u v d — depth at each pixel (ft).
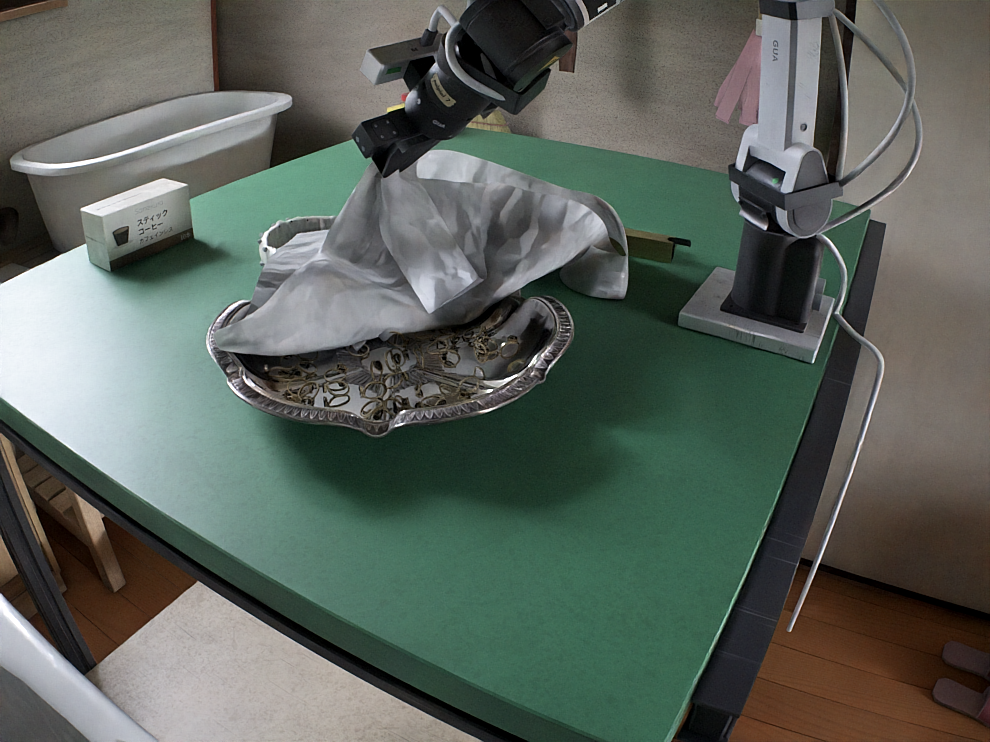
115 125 5.323
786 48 2.040
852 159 4.057
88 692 1.407
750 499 1.758
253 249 3.010
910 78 1.678
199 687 3.484
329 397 2.082
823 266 3.056
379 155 2.362
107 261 2.798
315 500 1.717
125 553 5.285
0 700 1.508
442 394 2.114
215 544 1.567
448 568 1.552
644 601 1.481
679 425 2.021
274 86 6.140
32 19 4.463
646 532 1.660
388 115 2.059
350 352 2.257
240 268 2.843
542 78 1.899
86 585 4.942
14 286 2.716
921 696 4.263
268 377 2.127
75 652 3.352
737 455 1.909
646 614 1.450
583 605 1.472
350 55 5.632
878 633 4.802
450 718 1.458
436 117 2.037
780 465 1.873
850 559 5.211
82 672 3.409
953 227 3.896
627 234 2.992
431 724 3.430
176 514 1.639
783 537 1.655
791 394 2.169
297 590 1.472
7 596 4.331
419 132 2.105
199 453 1.842
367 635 1.394
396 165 2.313
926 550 4.848
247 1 5.868
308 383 2.061
